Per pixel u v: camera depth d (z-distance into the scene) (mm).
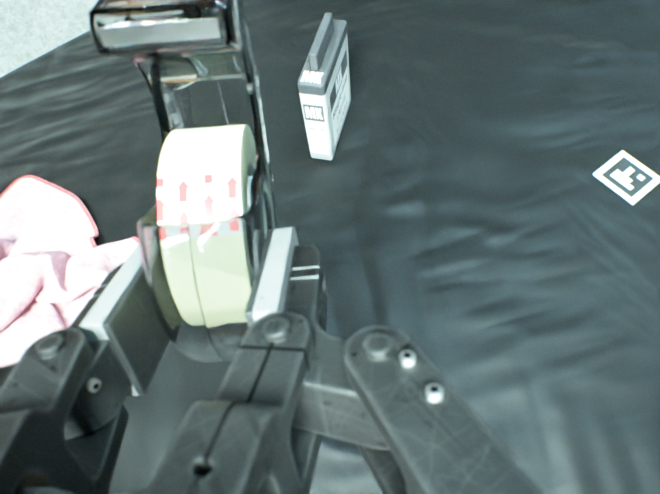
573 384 374
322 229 464
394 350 76
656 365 375
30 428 68
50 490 64
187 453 58
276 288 96
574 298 408
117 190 511
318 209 475
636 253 422
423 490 56
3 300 434
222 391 73
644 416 358
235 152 108
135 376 102
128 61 612
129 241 468
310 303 97
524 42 562
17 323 426
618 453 348
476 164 484
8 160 549
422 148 500
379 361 74
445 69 552
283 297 98
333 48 428
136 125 555
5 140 565
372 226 460
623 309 399
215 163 106
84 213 488
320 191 485
